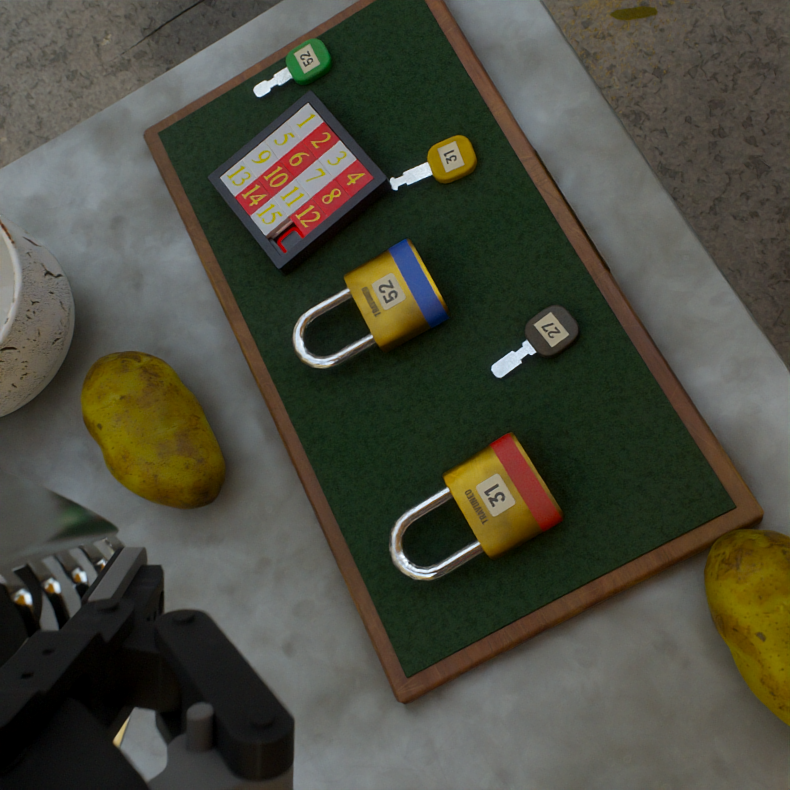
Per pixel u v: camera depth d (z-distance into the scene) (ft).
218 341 1.862
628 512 1.545
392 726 1.592
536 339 1.637
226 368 1.842
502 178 1.754
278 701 0.604
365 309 1.684
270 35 2.017
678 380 1.594
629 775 1.488
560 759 1.517
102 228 1.995
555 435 1.606
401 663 1.571
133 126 2.043
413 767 1.568
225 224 1.874
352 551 1.640
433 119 1.821
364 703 1.613
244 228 1.862
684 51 3.789
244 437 1.795
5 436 1.921
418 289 1.669
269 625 1.688
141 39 4.464
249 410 1.807
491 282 1.706
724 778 1.457
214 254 1.864
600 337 1.631
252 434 1.792
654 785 1.477
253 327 1.801
